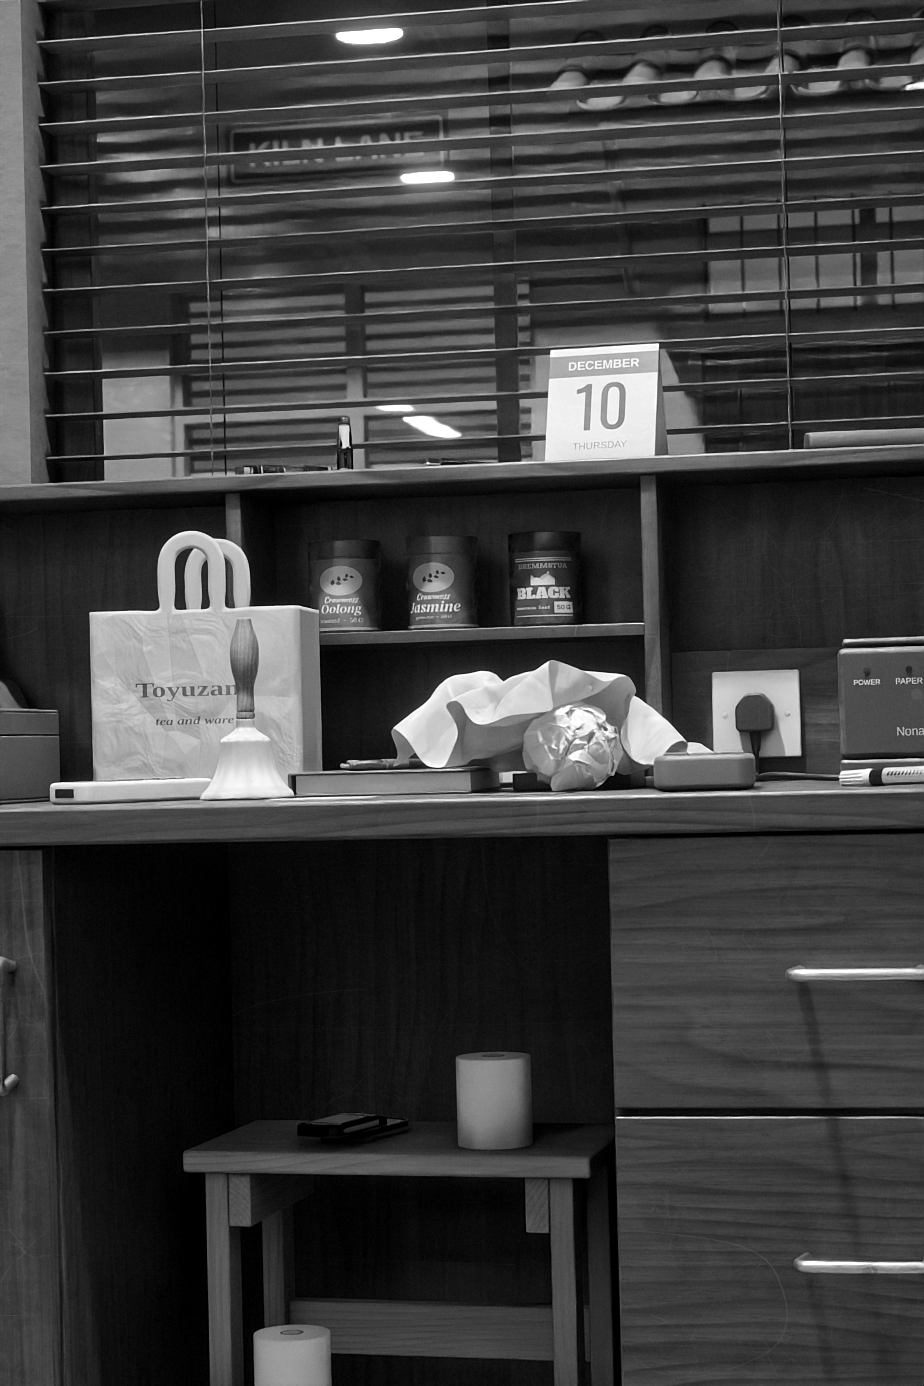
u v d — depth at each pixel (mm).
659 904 2169
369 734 2805
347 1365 2788
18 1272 2264
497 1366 2759
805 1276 2144
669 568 2710
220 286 2907
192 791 2422
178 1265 2603
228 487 2687
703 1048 2161
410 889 2783
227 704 2558
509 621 2780
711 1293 2157
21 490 2727
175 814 2236
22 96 2900
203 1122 2700
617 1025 2174
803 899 2148
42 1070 2262
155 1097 2546
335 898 2798
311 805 2215
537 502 2776
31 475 2893
